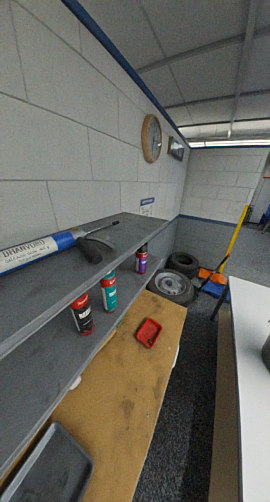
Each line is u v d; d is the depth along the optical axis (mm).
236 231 2209
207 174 2116
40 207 459
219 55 1823
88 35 428
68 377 329
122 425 474
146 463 787
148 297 1057
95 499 332
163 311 947
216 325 1712
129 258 866
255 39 1529
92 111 529
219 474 648
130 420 487
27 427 247
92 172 612
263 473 407
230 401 931
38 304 226
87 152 562
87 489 346
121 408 516
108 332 444
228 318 1570
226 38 1567
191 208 2447
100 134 593
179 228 2717
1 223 376
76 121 487
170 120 1165
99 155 620
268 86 2320
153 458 807
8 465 210
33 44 322
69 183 529
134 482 363
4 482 338
